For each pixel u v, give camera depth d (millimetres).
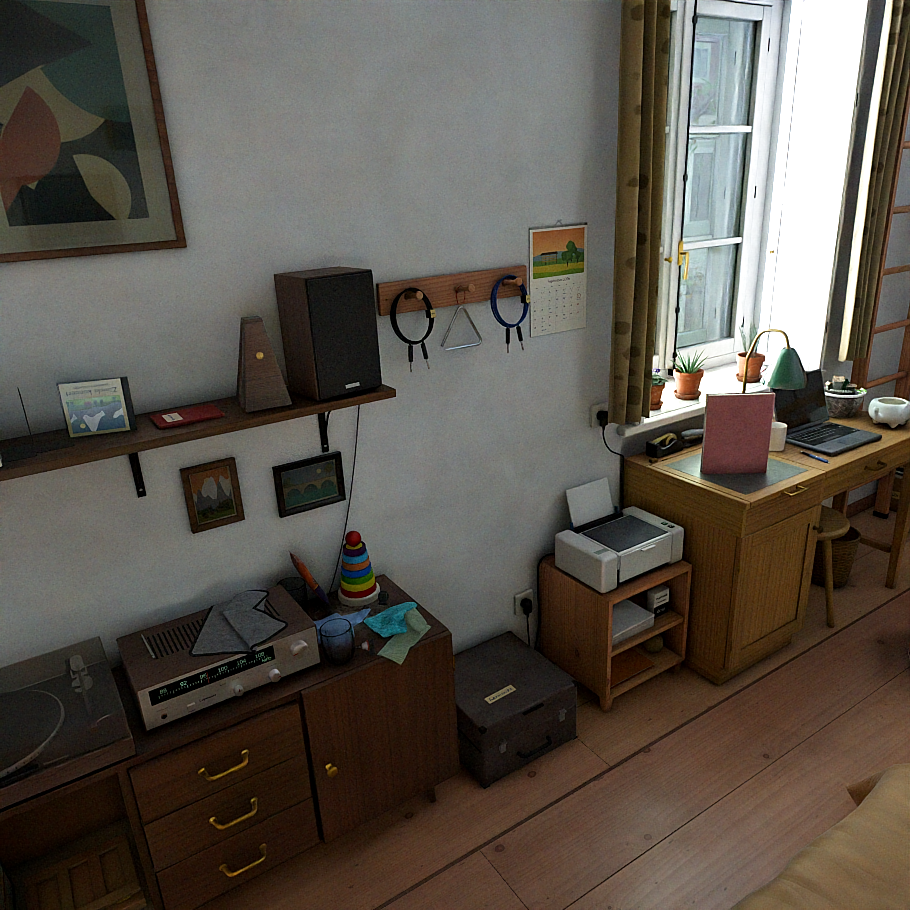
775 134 3210
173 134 1648
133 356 1730
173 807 1649
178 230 1693
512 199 2188
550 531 2668
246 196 1770
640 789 2218
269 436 1972
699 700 2580
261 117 1740
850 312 3106
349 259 1958
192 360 1807
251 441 1948
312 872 2004
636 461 2729
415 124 1956
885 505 3799
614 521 2608
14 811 1473
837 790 2178
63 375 1660
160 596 1928
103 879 1815
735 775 2251
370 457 2164
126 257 1664
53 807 1904
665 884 1917
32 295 1585
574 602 2529
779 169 3140
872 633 2897
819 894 1318
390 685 1902
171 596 1945
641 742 2402
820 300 3156
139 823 1635
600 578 2385
